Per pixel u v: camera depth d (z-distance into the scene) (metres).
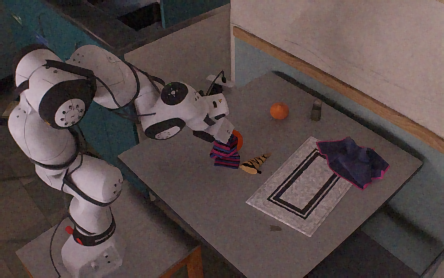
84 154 1.193
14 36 2.982
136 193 1.589
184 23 1.878
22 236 2.253
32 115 0.930
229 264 1.280
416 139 1.560
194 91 1.223
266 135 1.654
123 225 1.487
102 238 1.297
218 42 2.087
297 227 1.347
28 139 0.938
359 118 1.733
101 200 1.141
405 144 1.611
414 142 1.573
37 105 0.880
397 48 1.457
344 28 1.592
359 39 1.564
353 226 1.347
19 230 2.282
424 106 1.479
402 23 1.394
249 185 1.482
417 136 1.535
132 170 1.543
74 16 1.959
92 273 1.341
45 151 0.981
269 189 1.461
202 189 1.474
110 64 0.975
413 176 1.516
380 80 1.579
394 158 1.551
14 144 2.779
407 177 1.484
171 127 1.230
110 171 1.138
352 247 1.628
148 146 1.627
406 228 1.798
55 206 2.404
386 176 1.491
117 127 2.152
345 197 1.431
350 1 1.512
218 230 1.354
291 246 1.304
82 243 1.277
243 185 1.482
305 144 1.609
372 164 1.519
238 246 1.310
